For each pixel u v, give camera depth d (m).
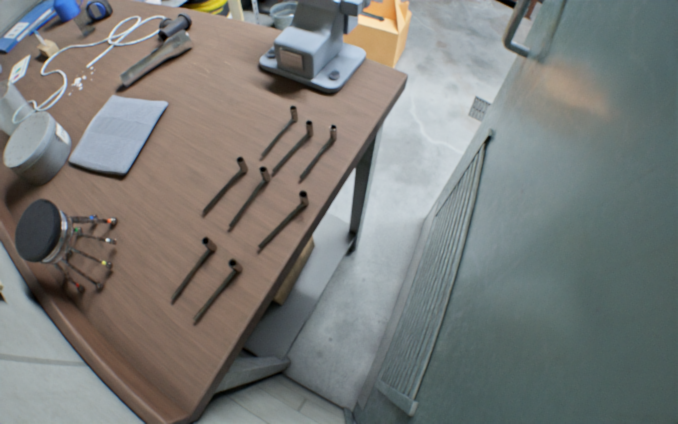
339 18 0.474
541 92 0.394
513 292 0.294
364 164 0.738
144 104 0.484
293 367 1.116
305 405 0.778
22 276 0.299
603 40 0.230
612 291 0.149
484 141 0.668
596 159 0.214
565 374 0.160
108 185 0.430
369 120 0.487
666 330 0.096
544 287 0.237
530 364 0.206
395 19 1.647
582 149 0.242
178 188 0.429
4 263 0.284
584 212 0.213
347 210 1.412
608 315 0.145
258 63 0.548
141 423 0.240
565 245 0.227
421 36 2.016
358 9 0.448
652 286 0.117
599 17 0.242
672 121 0.126
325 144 0.454
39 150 0.387
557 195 0.270
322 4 0.456
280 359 0.952
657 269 0.117
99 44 0.614
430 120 1.658
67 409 0.174
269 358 0.843
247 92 0.513
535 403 0.175
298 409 0.694
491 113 0.717
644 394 0.092
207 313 0.354
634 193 0.155
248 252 0.390
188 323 0.347
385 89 0.519
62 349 0.250
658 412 0.078
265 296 0.368
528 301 0.255
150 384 0.303
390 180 1.484
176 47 0.539
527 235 0.312
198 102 0.505
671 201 0.118
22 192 0.423
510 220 0.379
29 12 0.772
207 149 0.460
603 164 0.201
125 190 0.427
